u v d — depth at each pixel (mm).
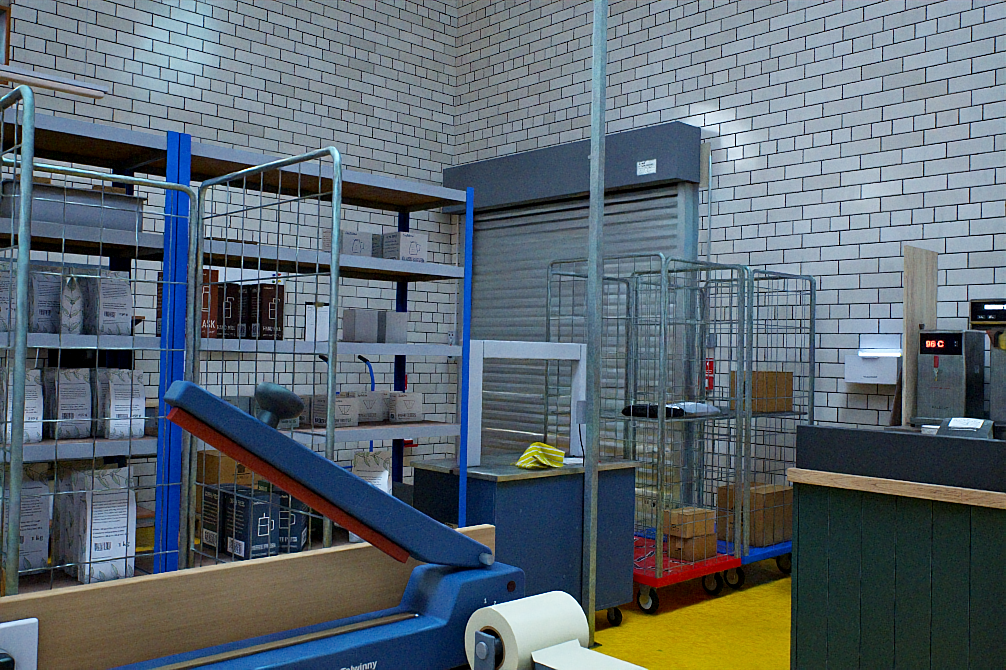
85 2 5960
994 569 2360
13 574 1727
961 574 2418
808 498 2742
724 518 5206
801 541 2753
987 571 2372
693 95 6260
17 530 1733
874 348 5279
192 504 2751
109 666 858
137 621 876
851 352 5379
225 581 938
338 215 2223
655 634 4092
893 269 5214
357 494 927
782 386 5287
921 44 5140
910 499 2522
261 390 866
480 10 7916
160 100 6300
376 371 7539
